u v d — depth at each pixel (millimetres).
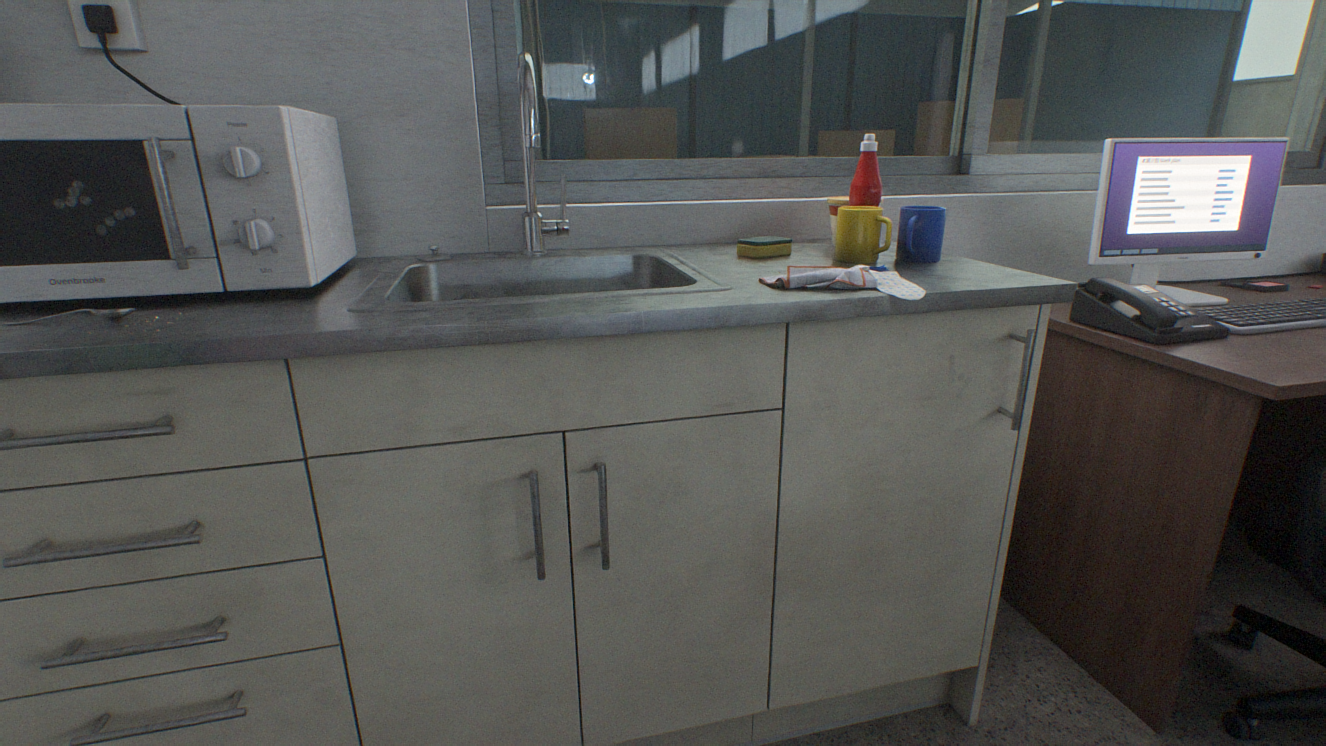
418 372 845
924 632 1208
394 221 1302
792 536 1069
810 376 987
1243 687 1408
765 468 1017
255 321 813
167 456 802
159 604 854
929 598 1185
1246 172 1540
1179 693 1394
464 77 1256
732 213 1464
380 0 1187
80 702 867
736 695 1143
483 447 896
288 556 876
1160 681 1281
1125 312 1308
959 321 1023
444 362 849
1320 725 1314
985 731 1307
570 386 900
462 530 926
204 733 923
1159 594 1269
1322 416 1791
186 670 891
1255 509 1974
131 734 851
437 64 1239
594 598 1012
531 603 988
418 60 1230
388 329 782
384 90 1231
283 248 914
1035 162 1679
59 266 857
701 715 1137
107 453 785
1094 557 1407
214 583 863
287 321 812
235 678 910
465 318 820
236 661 906
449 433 879
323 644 926
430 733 1014
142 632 859
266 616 894
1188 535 1204
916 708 1357
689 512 1007
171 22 1124
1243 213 1565
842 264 1184
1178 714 1342
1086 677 1438
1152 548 1275
